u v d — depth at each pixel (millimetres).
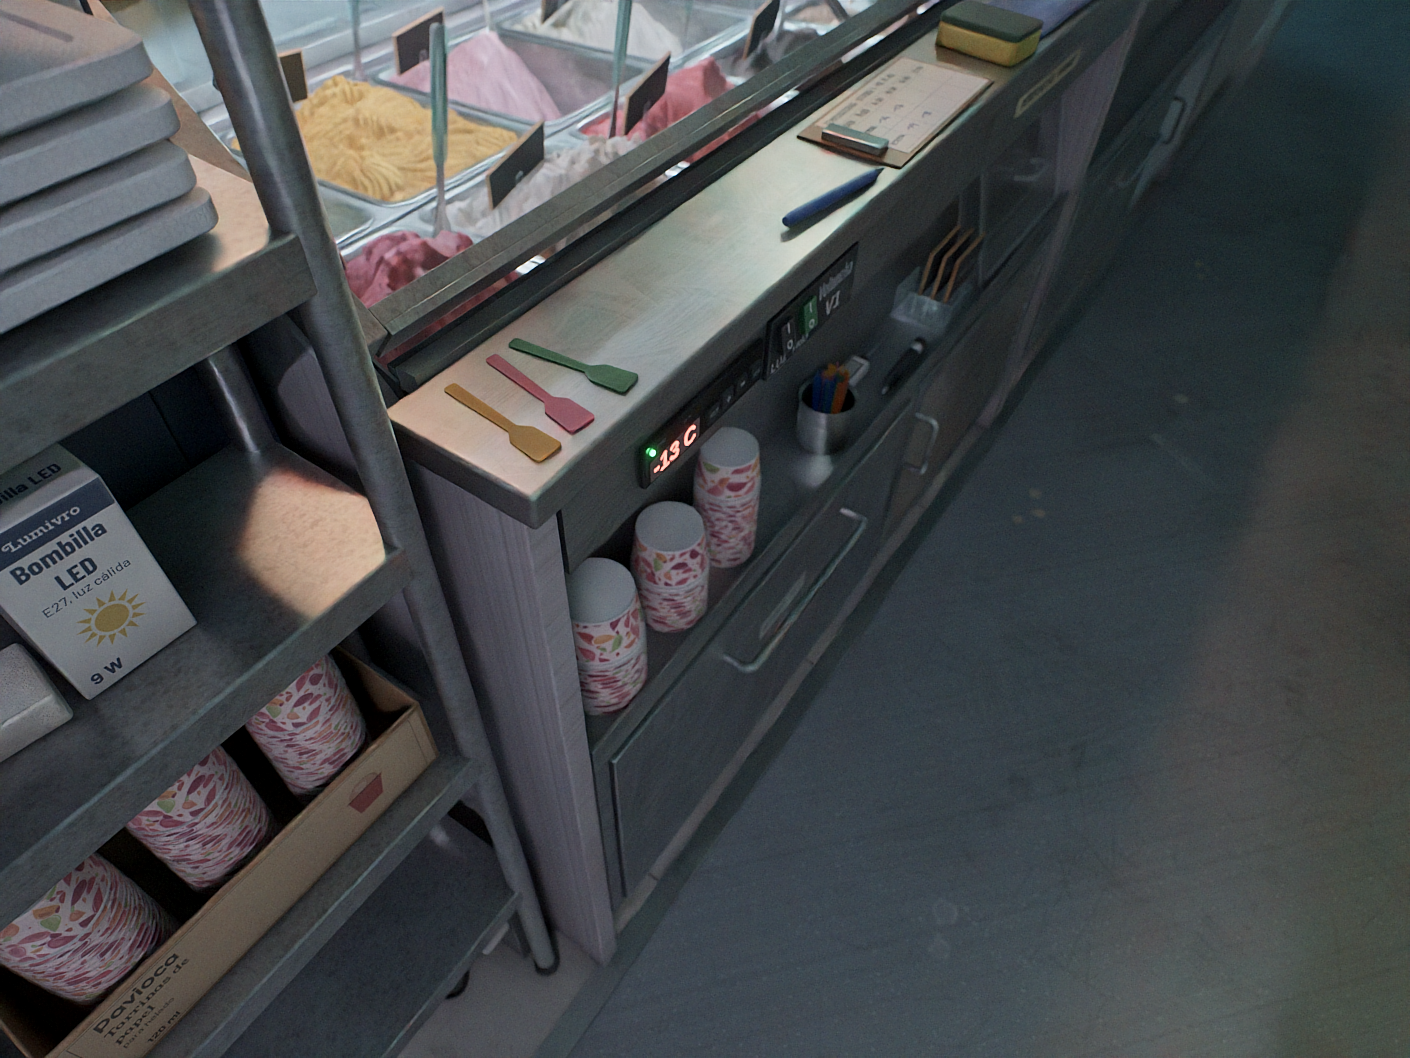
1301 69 3362
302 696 610
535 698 723
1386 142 2969
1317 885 1313
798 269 692
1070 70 1173
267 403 660
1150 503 1823
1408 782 1427
